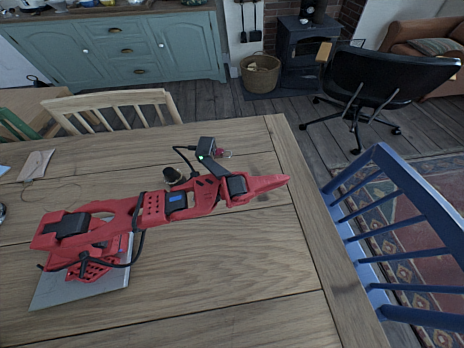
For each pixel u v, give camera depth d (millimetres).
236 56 2026
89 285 412
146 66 1856
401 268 953
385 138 1540
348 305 394
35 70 2059
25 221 522
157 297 409
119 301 405
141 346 361
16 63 1979
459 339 787
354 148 1477
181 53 1802
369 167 1353
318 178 1308
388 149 527
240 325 377
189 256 459
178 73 1962
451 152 1433
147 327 378
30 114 1216
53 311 397
